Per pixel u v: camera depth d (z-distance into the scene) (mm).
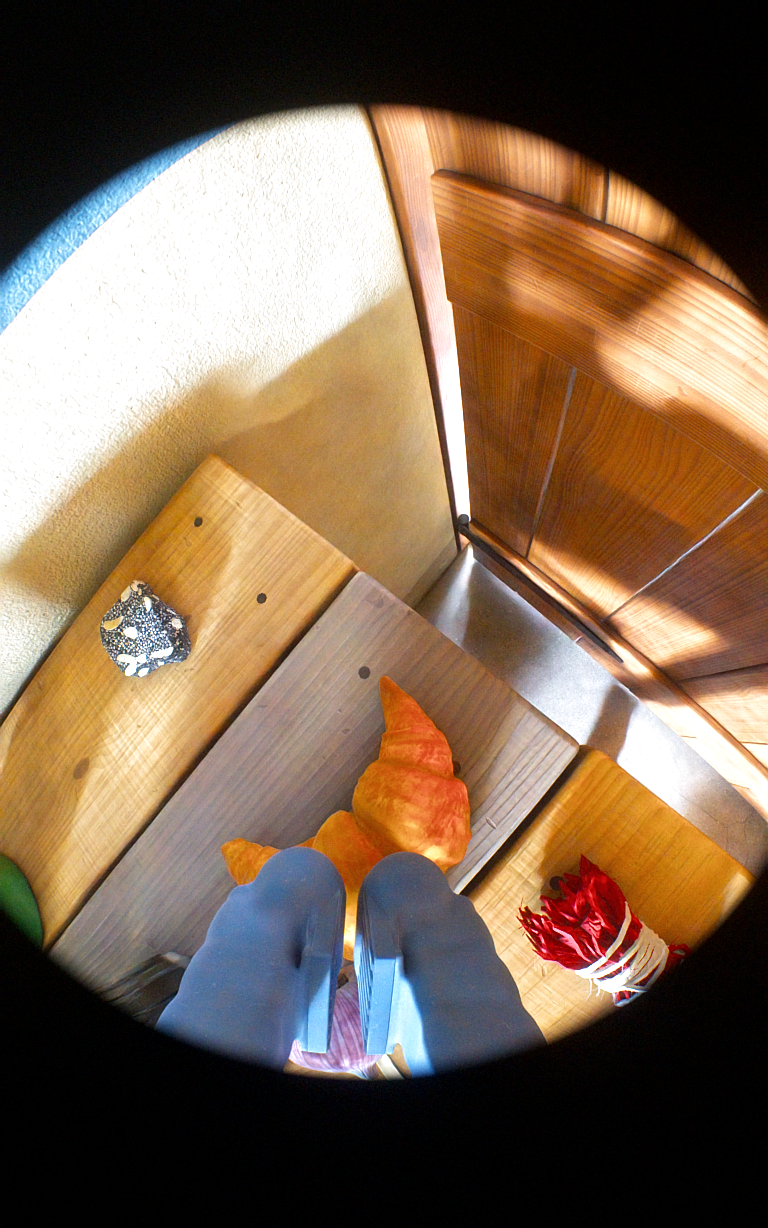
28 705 285
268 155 209
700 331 198
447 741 206
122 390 242
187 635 260
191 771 248
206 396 289
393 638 227
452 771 186
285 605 250
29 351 190
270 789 223
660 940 145
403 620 228
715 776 771
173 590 274
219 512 281
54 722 274
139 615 260
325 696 229
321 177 242
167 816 234
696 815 762
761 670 406
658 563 432
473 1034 75
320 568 250
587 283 232
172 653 246
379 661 226
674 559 404
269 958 97
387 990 98
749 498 274
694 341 206
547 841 183
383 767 176
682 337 211
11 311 170
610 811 179
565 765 191
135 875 229
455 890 188
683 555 412
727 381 208
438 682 215
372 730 217
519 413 425
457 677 213
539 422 411
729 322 179
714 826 745
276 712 234
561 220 210
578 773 188
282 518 267
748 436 222
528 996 165
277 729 231
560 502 502
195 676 253
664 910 161
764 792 584
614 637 668
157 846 231
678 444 293
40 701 283
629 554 467
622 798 179
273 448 369
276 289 276
